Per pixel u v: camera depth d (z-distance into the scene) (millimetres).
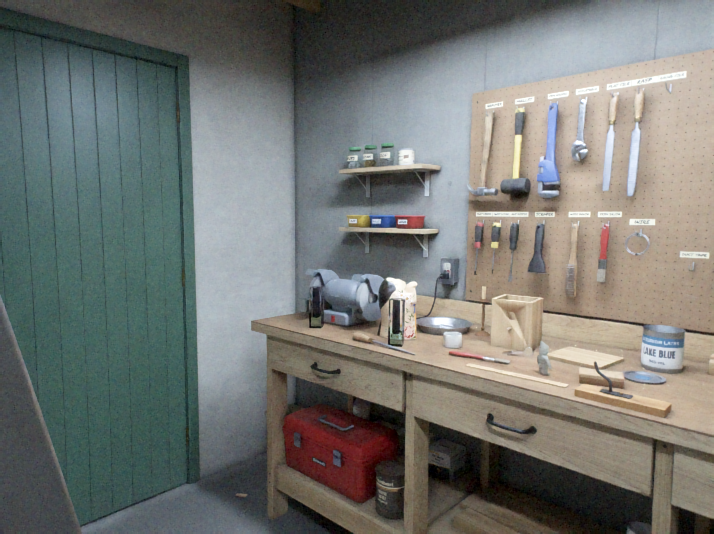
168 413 2553
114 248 2301
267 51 2801
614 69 1794
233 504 2478
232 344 2786
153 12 2348
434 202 2358
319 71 2800
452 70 2247
